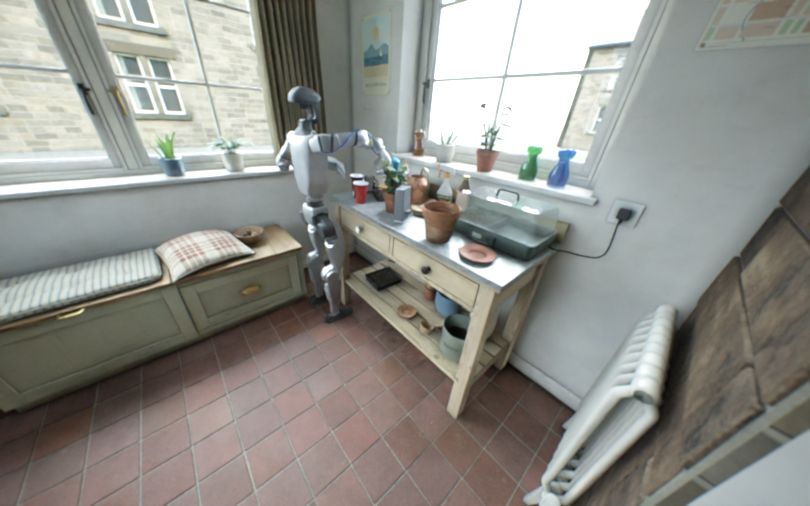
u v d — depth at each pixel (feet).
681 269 2.757
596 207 3.170
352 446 3.483
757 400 1.128
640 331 2.526
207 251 4.403
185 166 5.096
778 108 2.071
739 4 2.068
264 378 4.279
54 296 3.397
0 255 3.778
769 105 2.097
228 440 3.465
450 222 3.053
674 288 2.841
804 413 1.003
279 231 5.858
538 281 3.776
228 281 4.667
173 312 4.256
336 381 4.300
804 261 1.361
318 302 5.996
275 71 4.813
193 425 3.602
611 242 3.081
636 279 3.072
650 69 2.524
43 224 3.925
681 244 2.704
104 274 3.815
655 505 1.514
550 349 4.171
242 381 4.211
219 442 3.439
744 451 1.162
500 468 3.355
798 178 2.071
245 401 3.931
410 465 3.333
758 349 1.305
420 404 4.038
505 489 3.167
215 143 5.050
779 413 1.052
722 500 1.271
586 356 3.770
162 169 4.653
